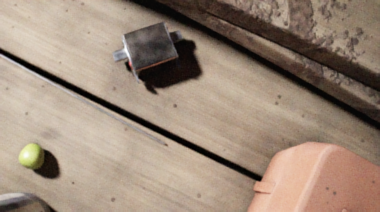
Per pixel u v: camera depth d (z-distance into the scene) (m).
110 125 0.441
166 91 0.457
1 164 0.419
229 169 0.451
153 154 0.442
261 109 0.468
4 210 0.299
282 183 0.365
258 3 0.365
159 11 0.473
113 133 0.440
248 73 0.474
